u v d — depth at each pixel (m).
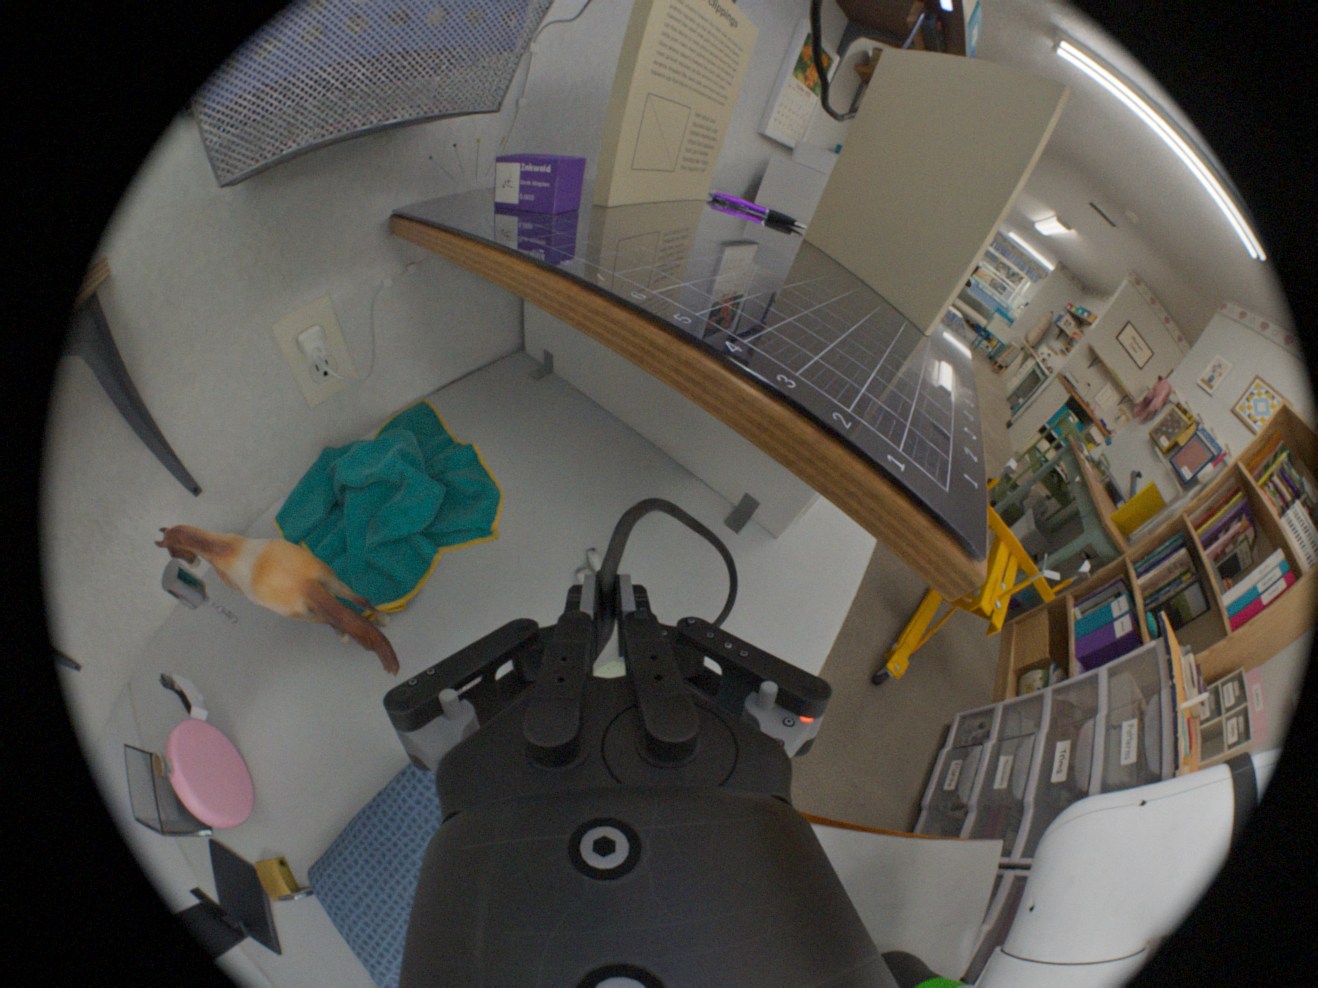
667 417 0.395
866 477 0.119
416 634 0.256
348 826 0.136
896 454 0.122
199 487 0.158
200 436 0.144
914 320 0.249
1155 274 0.783
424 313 0.325
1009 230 3.683
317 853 0.116
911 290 0.243
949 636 1.276
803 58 0.326
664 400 0.382
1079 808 0.103
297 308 0.188
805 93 0.422
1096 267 1.831
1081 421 2.090
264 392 0.200
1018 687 1.102
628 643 0.111
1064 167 0.814
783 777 0.066
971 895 0.180
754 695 0.101
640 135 0.203
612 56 0.208
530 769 0.062
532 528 0.341
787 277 0.215
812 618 0.359
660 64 0.147
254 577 0.129
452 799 0.050
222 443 0.173
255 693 0.164
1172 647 0.294
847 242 0.290
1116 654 0.675
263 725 0.153
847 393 0.136
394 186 0.189
